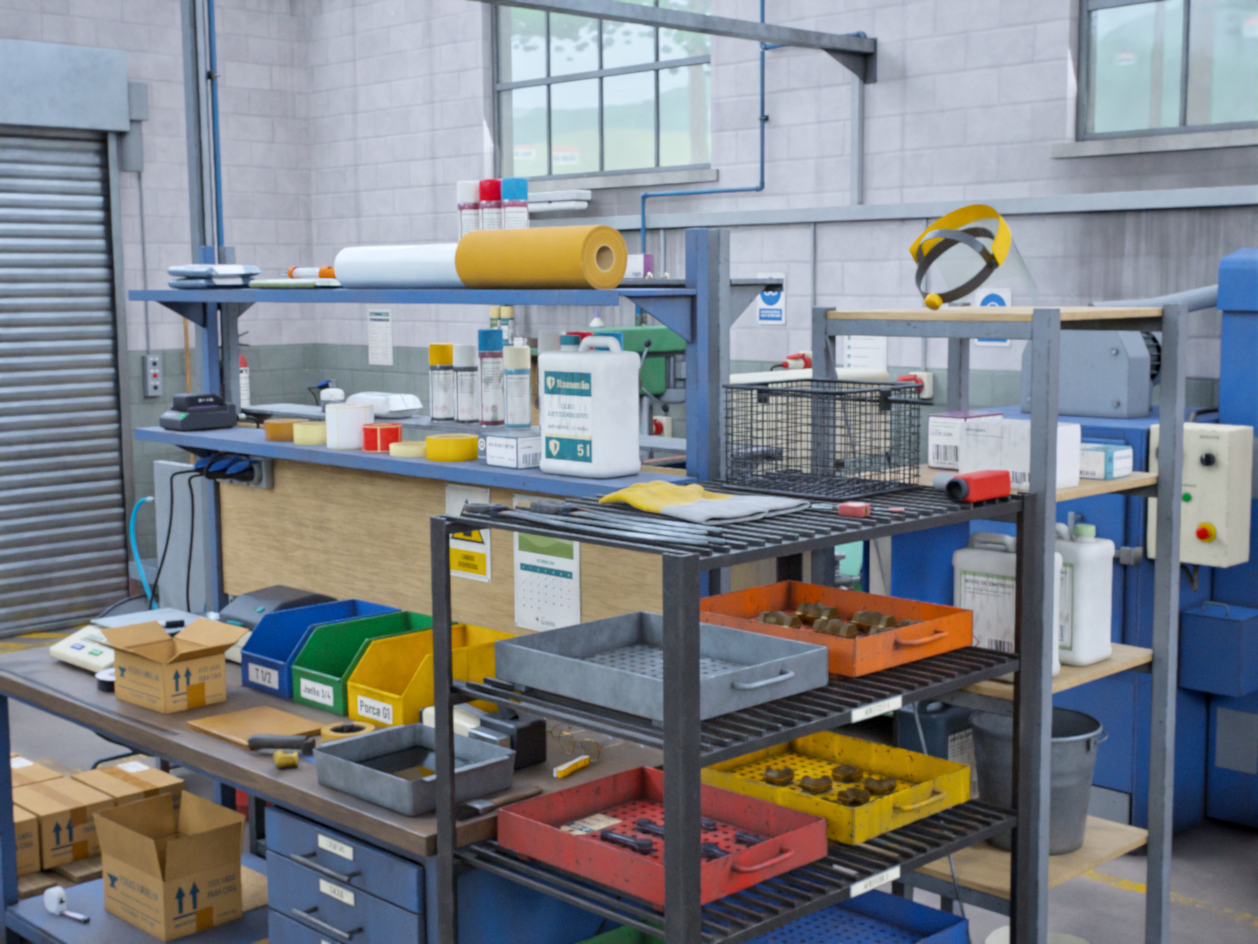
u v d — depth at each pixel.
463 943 3.074
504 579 3.845
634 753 3.399
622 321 7.923
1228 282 5.262
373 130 9.206
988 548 3.338
